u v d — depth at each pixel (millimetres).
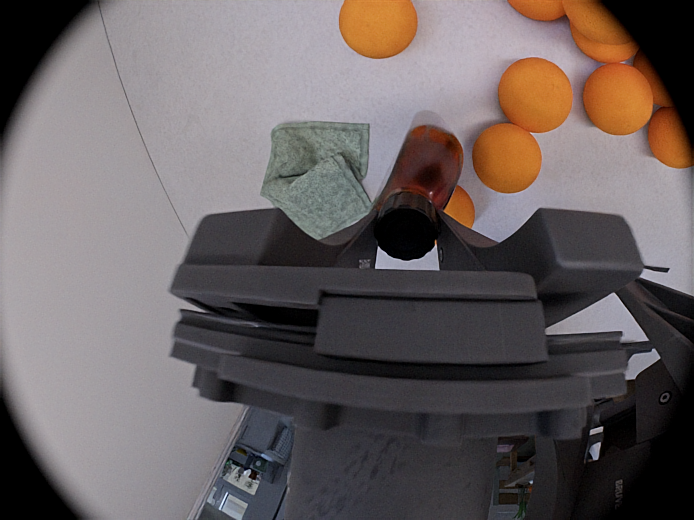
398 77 237
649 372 76
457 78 219
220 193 406
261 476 2681
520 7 129
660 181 179
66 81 209
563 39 150
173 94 306
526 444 1841
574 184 238
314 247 59
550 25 147
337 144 302
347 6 158
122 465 289
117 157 332
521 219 291
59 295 248
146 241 406
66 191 253
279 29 227
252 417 2739
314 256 59
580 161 219
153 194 414
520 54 179
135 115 344
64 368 240
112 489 253
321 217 345
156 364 410
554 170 239
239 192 394
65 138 236
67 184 253
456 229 96
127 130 340
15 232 182
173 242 467
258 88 281
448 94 233
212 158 366
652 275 249
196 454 457
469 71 210
